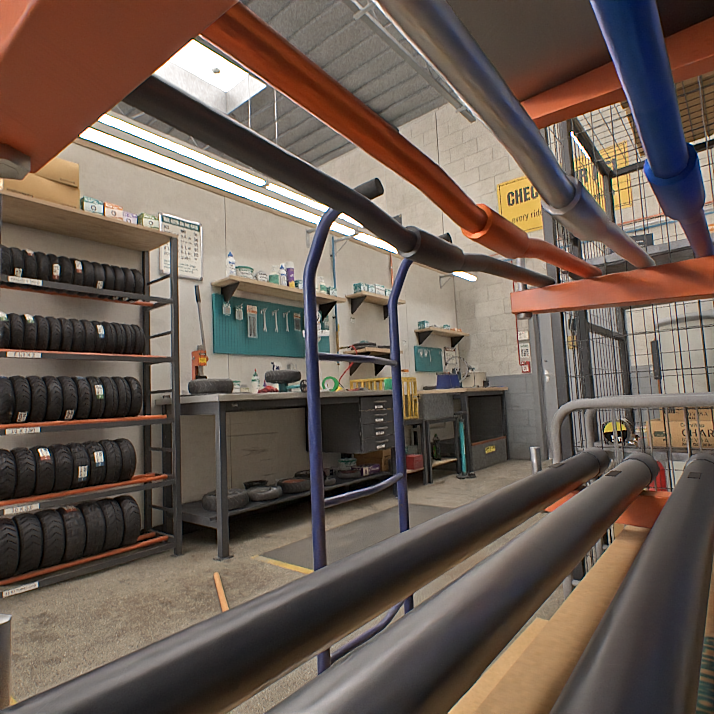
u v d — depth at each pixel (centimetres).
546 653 38.0
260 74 23.3
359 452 355.4
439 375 525.4
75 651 163.9
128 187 301.4
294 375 313.8
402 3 19.4
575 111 75.1
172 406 272.7
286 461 382.4
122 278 263.1
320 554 85.0
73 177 241.6
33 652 164.6
